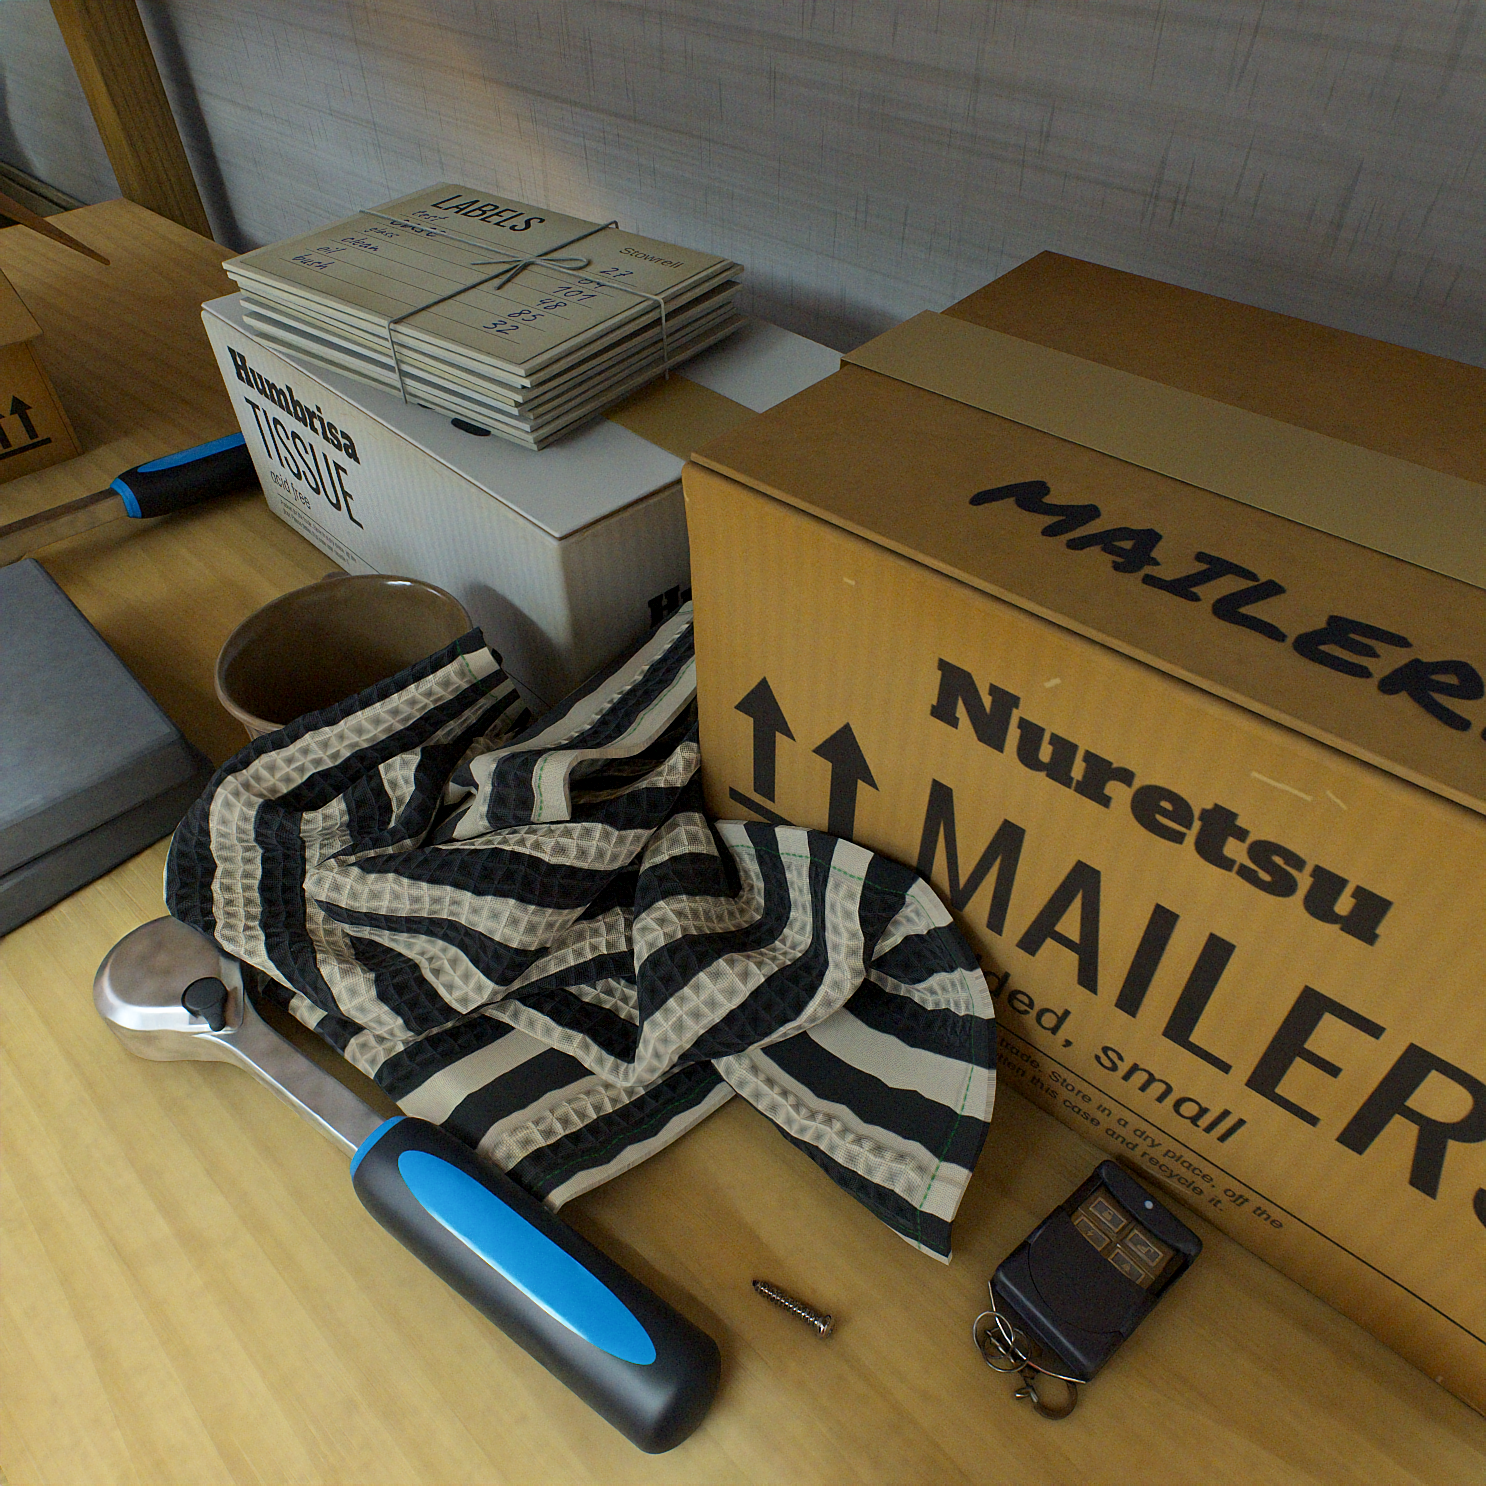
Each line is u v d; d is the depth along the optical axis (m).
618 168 0.688
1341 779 0.225
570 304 0.464
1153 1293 0.317
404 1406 0.308
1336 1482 0.294
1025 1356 0.311
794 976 0.353
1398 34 0.392
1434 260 0.420
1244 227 0.459
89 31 0.917
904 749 0.312
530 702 0.499
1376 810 0.223
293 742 0.373
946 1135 0.332
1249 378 0.337
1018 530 0.278
